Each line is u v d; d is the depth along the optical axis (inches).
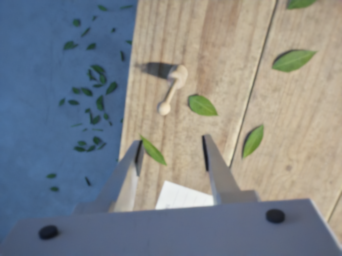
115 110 58.07
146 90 17.64
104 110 58.31
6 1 52.69
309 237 4.38
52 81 57.24
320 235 4.39
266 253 4.18
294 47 15.94
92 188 65.28
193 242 4.47
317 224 4.59
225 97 17.31
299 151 18.04
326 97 16.71
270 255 4.15
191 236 4.58
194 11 15.80
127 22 51.87
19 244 4.71
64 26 53.23
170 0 15.72
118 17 51.73
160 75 17.23
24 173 65.70
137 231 4.76
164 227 4.79
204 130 18.18
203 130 18.19
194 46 16.45
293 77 16.50
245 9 15.51
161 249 4.40
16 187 67.32
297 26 15.55
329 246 4.20
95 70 55.36
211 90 17.24
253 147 18.13
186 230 4.70
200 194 19.83
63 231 4.90
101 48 53.98
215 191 6.51
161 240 4.55
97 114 58.77
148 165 19.47
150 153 18.99
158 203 20.43
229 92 17.18
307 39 15.73
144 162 19.42
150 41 16.59
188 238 4.55
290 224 4.64
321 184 18.69
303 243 4.29
